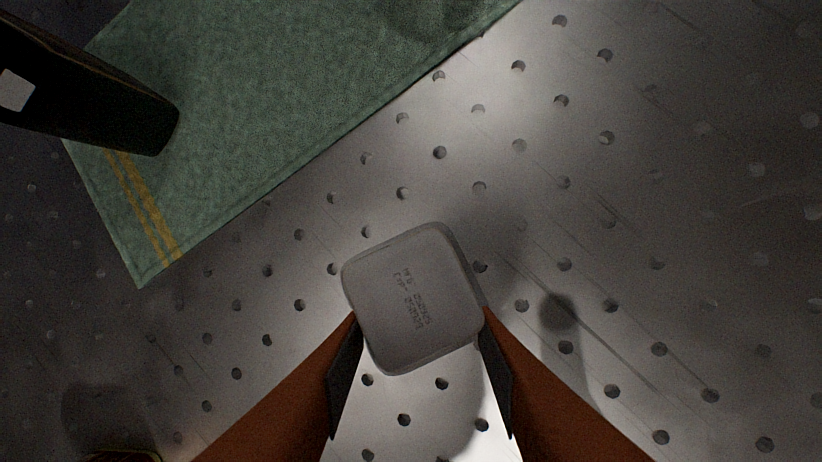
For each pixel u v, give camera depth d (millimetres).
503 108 284
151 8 352
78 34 376
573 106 273
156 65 349
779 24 247
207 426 332
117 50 359
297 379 82
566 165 273
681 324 255
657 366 257
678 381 254
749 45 250
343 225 309
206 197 334
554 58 277
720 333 250
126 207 352
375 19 304
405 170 299
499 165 283
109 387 356
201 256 338
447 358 288
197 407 335
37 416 375
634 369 260
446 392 288
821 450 236
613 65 268
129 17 357
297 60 318
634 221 263
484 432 281
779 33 247
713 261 252
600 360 265
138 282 347
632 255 262
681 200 257
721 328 250
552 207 275
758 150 248
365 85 304
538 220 276
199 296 337
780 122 245
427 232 111
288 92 319
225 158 331
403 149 300
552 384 75
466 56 291
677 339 255
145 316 350
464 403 285
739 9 252
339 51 310
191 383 337
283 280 320
